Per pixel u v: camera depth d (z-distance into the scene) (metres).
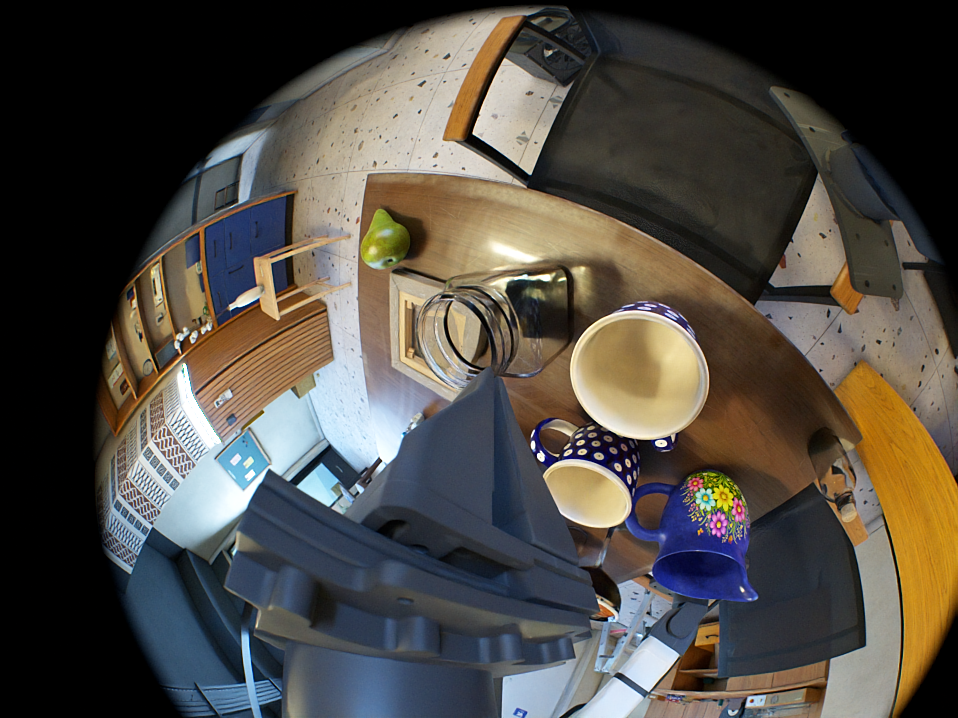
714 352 0.201
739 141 0.152
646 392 0.219
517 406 0.347
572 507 0.286
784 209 0.199
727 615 0.623
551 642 0.057
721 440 0.247
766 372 0.184
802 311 0.534
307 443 3.213
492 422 0.078
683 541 0.208
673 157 0.239
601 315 0.229
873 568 0.546
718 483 0.234
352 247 1.100
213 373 0.847
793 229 0.213
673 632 0.303
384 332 0.366
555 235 0.195
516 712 2.429
